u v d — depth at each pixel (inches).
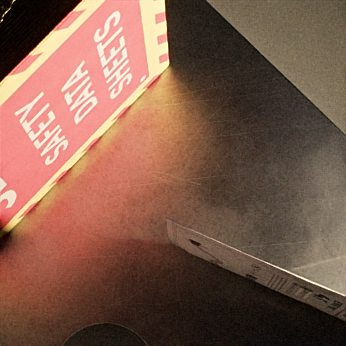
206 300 31.07
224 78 33.16
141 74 31.30
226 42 33.53
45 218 32.08
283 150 32.34
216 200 31.97
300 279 26.89
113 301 31.20
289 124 32.59
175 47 33.57
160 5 27.84
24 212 31.68
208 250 28.35
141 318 31.01
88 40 25.08
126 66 29.36
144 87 32.71
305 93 68.78
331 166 32.11
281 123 32.61
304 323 30.71
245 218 31.76
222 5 70.99
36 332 31.04
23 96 24.16
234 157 32.36
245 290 31.10
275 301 30.95
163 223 31.84
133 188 32.22
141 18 27.28
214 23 33.75
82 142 31.36
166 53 31.93
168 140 32.63
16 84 23.22
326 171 32.07
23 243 31.88
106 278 31.42
